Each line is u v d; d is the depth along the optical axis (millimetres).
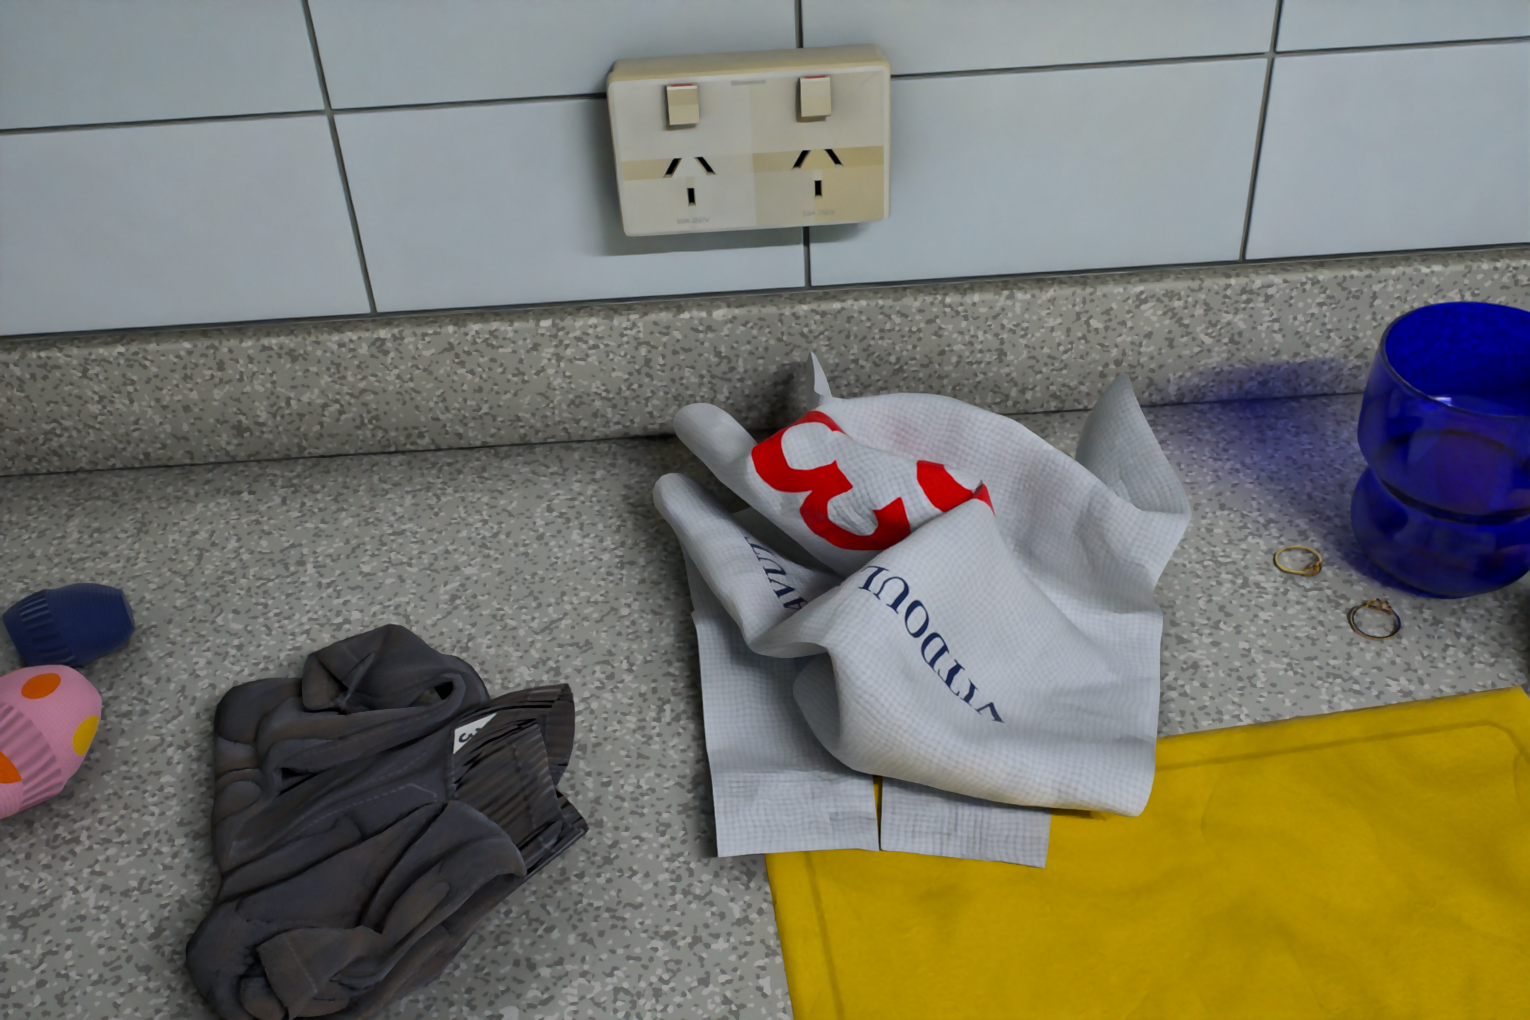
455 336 774
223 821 606
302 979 523
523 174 737
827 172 715
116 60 697
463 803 574
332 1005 536
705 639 680
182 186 734
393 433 807
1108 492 661
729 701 665
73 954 594
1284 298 779
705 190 718
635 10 693
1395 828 605
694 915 595
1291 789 621
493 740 598
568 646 705
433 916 527
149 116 713
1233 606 705
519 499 783
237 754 637
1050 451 676
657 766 650
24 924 605
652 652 699
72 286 762
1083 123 732
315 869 566
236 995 535
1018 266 775
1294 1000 552
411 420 802
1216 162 746
